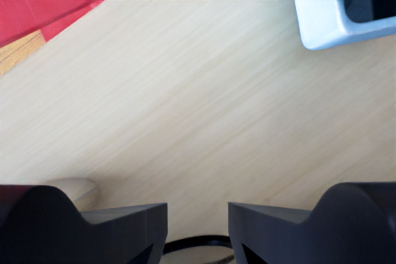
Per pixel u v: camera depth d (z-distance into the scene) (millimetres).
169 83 219
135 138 220
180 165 220
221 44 219
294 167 219
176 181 220
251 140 219
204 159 220
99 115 220
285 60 218
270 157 219
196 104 219
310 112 218
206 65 219
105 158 221
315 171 219
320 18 149
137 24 219
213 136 219
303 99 218
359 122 218
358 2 213
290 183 219
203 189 220
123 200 221
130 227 64
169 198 220
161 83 219
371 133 218
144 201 221
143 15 219
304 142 219
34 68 220
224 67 219
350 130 218
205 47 219
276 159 219
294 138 219
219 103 219
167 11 219
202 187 220
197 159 220
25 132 221
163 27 219
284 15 218
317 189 219
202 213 220
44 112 221
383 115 218
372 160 218
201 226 220
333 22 135
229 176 220
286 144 219
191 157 220
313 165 219
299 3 178
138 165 220
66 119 221
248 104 219
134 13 219
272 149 219
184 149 220
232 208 93
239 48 219
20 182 221
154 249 84
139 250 70
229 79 219
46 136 221
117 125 220
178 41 219
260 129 219
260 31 218
